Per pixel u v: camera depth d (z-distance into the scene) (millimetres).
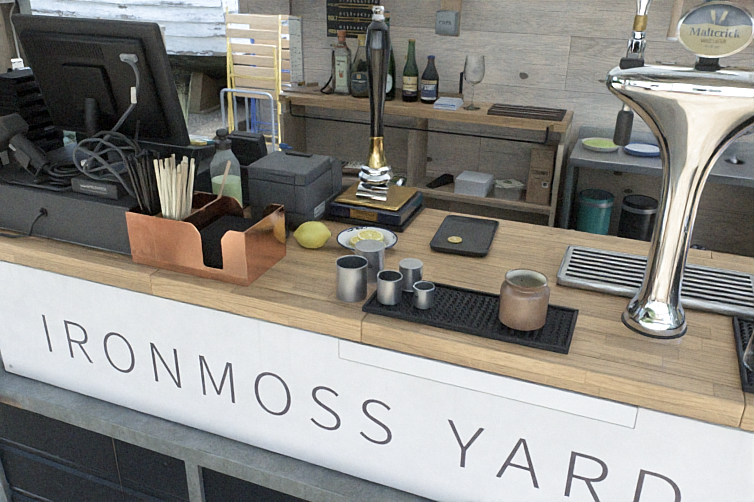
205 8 4865
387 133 2833
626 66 955
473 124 2680
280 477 1238
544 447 1053
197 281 1219
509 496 1115
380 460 1192
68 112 1474
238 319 1192
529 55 2502
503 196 2591
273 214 1245
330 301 1157
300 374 1186
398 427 1148
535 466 1073
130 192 1274
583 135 2524
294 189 1392
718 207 2456
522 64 2524
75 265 1304
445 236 1403
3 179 1373
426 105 2572
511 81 2562
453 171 2787
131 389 1375
